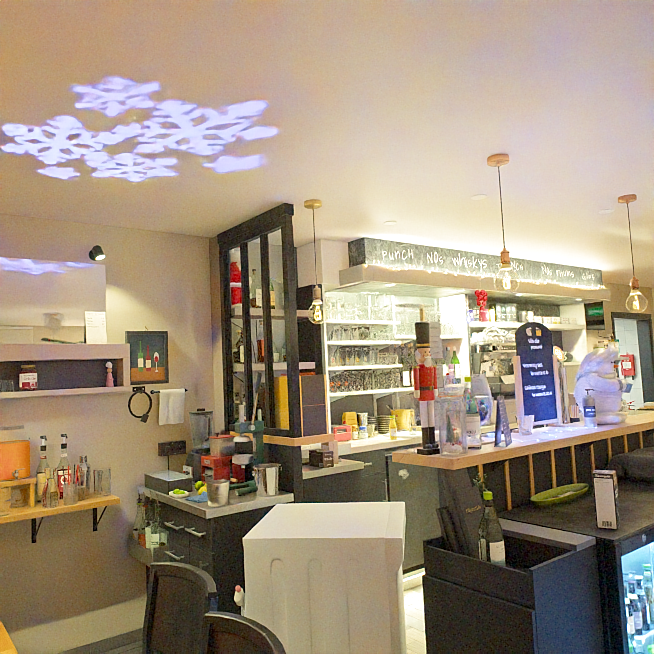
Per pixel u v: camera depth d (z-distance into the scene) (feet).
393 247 14.203
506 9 5.188
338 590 7.490
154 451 11.831
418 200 10.936
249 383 11.560
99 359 11.306
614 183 10.444
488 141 8.219
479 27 5.444
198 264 12.801
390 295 16.229
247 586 7.665
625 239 15.357
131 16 5.041
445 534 7.334
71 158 8.137
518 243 15.237
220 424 12.454
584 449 9.644
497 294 17.222
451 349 17.024
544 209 11.989
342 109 7.009
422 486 13.858
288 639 7.540
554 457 9.215
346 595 7.473
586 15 5.333
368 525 8.056
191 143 7.811
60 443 10.784
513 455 8.003
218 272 12.615
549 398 10.279
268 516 8.844
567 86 6.689
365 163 8.863
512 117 7.458
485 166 9.243
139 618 11.352
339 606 7.474
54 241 11.043
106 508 11.169
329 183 9.720
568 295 18.347
